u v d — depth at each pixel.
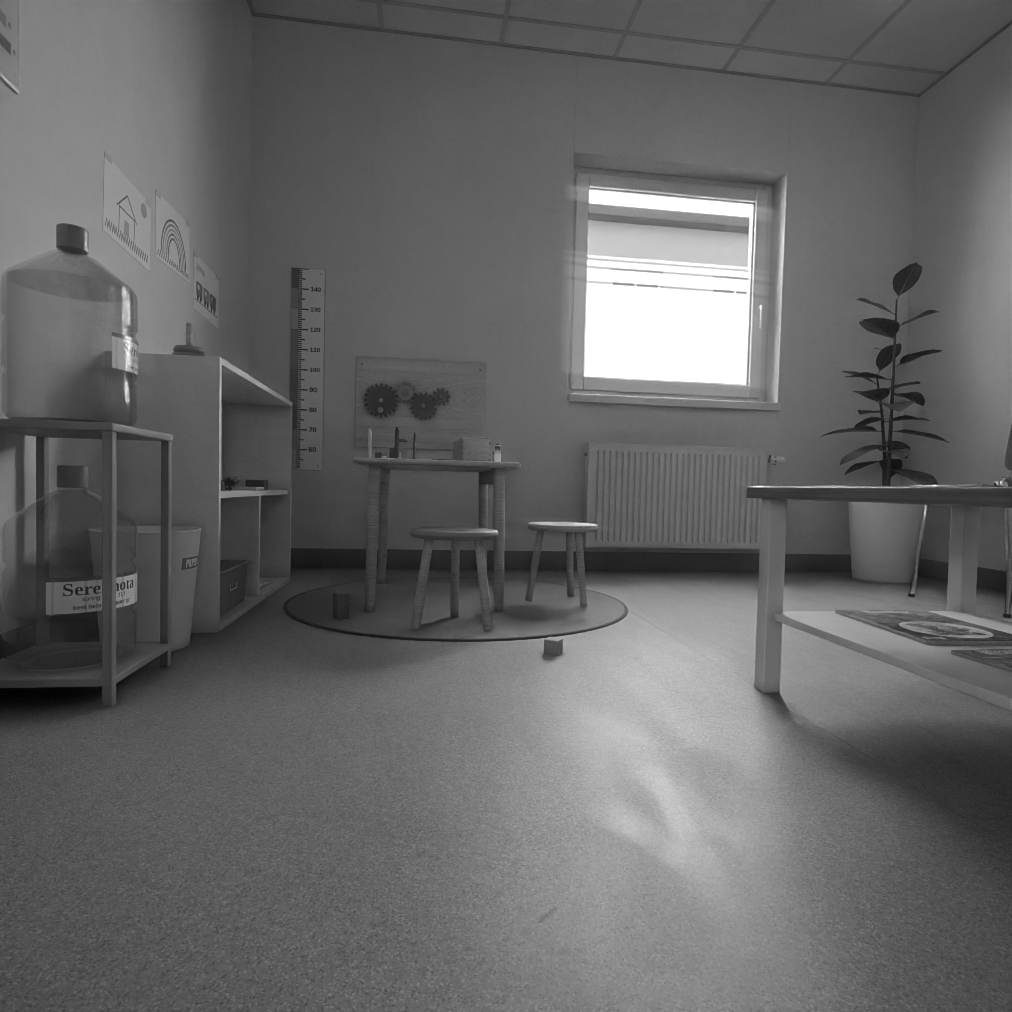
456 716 1.206
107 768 0.954
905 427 3.667
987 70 3.172
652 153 3.417
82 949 0.587
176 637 1.623
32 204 1.423
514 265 3.341
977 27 3.076
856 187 3.585
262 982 0.554
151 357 1.771
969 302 3.251
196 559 1.674
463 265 3.304
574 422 3.419
